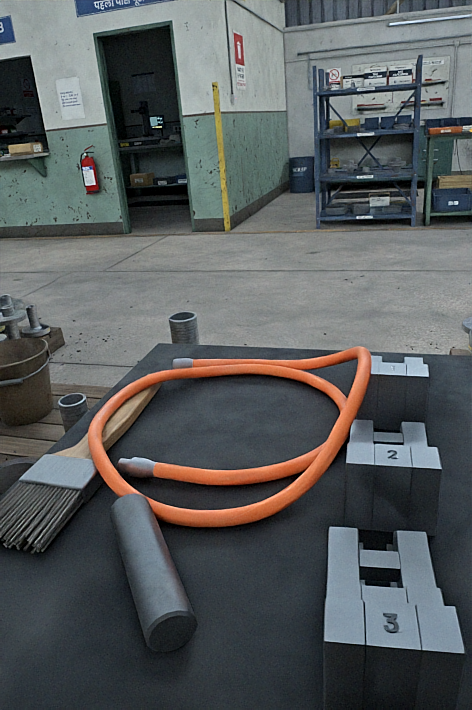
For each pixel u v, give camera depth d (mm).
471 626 239
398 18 7397
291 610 256
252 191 6632
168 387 490
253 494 340
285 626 248
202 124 5388
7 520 319
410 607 199
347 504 298
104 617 261
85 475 351
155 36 8437
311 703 214
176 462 379
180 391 480
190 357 549
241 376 498
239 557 291
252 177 6604
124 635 251
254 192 6726
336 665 194
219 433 410
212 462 376
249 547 297
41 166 6037
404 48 7527
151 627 230
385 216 5290
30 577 289
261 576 277
